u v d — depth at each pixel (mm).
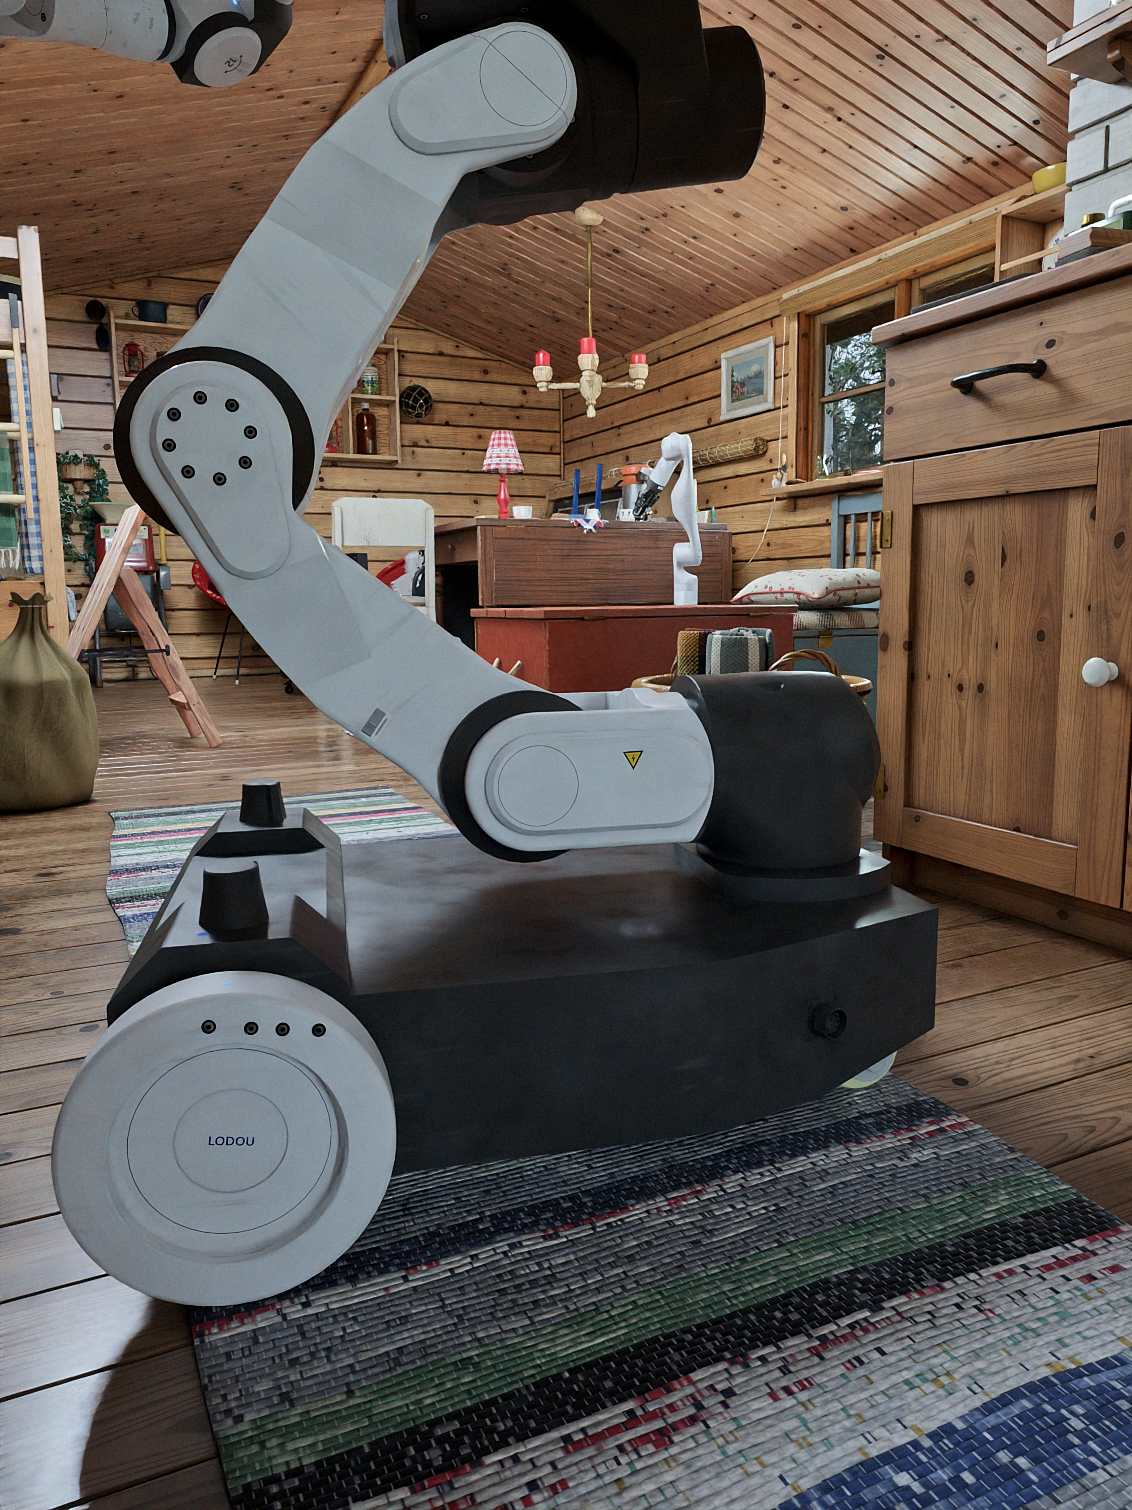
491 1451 543
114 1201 632
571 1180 795
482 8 873
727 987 772
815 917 866
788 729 922
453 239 5294
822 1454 539
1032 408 1282
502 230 5059
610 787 859
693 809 877
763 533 5212
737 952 784
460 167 792
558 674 2130
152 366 780
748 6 3199
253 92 3908
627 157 862
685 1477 526
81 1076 617
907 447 1467
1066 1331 626
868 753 948
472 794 845
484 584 4118
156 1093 643
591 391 4767
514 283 5641
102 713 4260
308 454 810
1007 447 1319
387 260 810
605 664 2175
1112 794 1223
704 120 857
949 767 1452
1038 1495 513
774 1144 843
